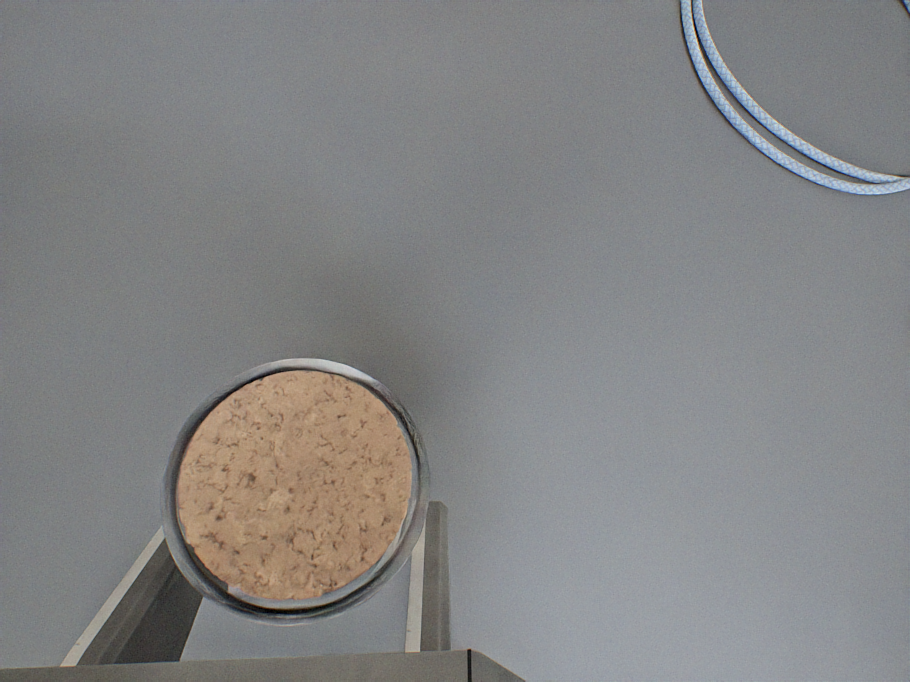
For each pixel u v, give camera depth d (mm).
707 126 288
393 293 232
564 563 212
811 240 277
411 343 227
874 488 243
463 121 264
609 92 284
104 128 233
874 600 228
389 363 223
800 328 261
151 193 228
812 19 326
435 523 158
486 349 232
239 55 254
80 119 232
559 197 260
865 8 337
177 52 249
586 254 253
